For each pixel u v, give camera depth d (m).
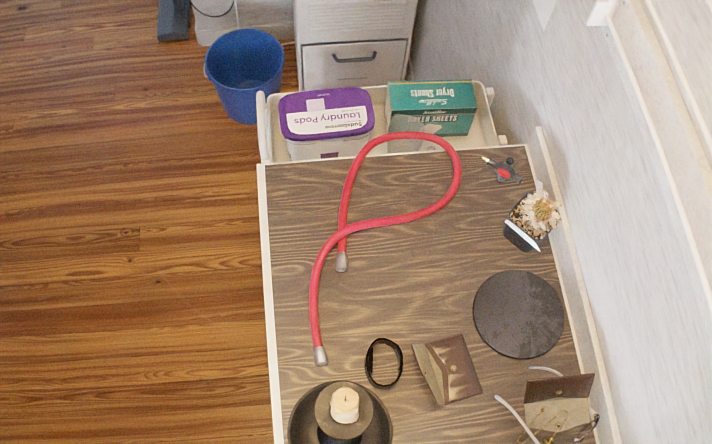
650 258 0.807
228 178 2.170
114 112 2.275
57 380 1.849
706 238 0.653
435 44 1.917
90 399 1.830
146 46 2.412
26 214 2.085
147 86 2.329
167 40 2.409
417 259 1.089
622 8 0.781
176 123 2.261
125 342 1.912
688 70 0.680
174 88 2.327
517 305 1.049
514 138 1.303
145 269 2.018
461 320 1.045
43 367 1.863
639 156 0.814
